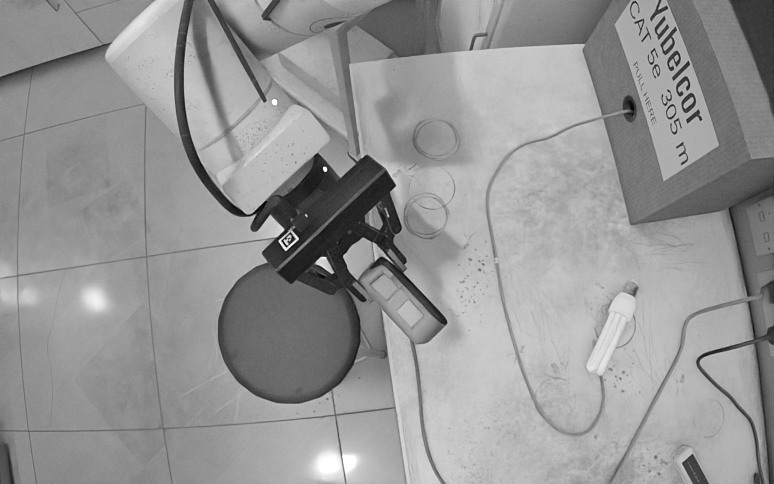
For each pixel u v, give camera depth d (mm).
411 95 870
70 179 1764
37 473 1540
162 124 1806
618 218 828
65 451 1562
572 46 894
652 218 791
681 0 558
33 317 1658
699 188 610
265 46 433
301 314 1055
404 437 760
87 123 1810
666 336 788
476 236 822
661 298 801
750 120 502
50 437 1570
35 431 1574
